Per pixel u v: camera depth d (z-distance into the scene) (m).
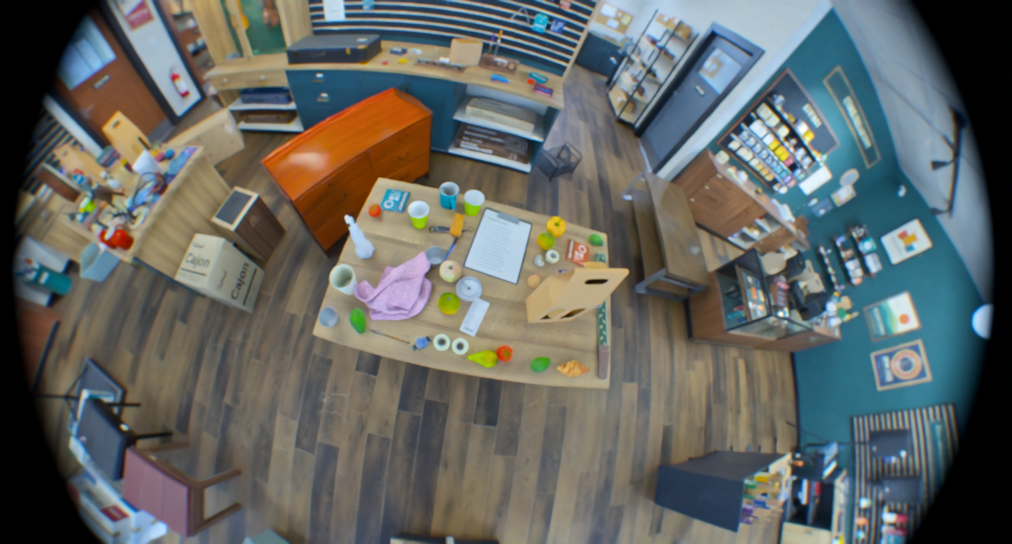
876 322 1.266
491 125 1.944
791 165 1.868
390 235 0.988
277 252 1.546
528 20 1.373
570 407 1.629
